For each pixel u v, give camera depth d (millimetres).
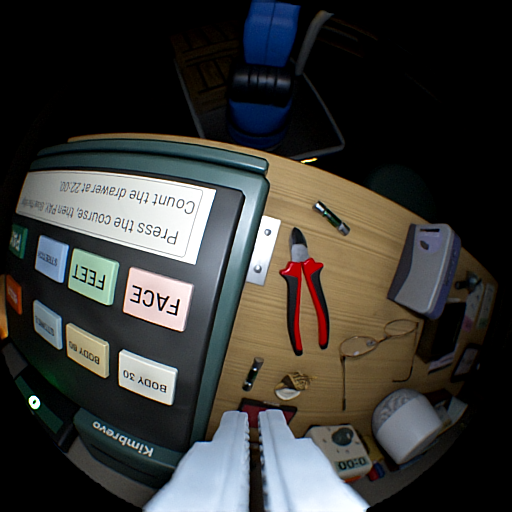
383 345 285
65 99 766
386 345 286
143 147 148
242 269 163
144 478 119
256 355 276
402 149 989
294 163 245
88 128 878
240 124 521
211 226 138
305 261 249
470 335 307
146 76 850
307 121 705
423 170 1011
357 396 297
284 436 57
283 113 473
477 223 1082
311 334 275
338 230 250
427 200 502
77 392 129
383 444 224
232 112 490
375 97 932
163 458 126
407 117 953
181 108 915
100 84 810
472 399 421
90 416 130
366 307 274
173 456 133
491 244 1124
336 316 274
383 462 288
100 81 801
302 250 248
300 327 273
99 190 131
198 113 672
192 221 137
